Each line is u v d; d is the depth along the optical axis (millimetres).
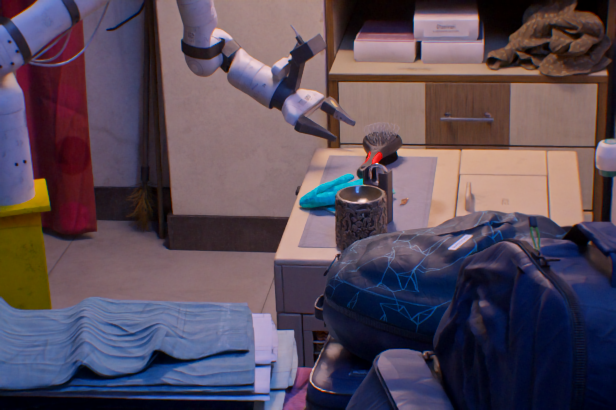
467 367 1559
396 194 2625
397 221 2509
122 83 3855
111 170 3961
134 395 2001
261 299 3509
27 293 2645
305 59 2744
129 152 3932
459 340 1574
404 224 2496
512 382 1453
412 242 1971
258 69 2816
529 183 2655
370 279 1935
